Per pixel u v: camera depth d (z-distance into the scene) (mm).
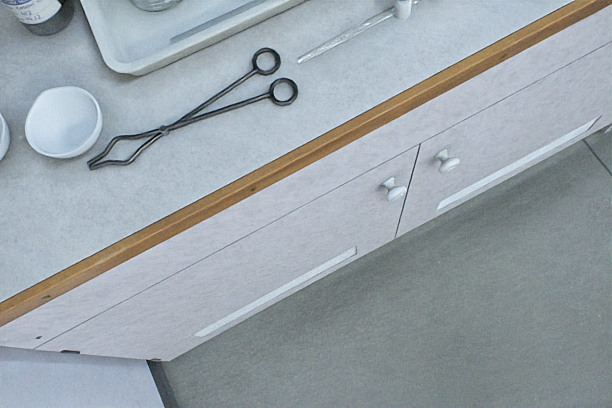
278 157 539
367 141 638
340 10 584
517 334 1217
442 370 1212
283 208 702
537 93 795
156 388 1214
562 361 1188
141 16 611
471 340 1224
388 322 1258
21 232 547
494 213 1309
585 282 1234
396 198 804
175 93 577
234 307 1069
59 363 867
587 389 1164
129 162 551
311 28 582
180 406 1257
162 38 598
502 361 1203
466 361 1212
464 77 559
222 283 875
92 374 955
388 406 1202
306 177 645
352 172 708
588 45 719
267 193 630
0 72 614
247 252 794
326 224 866
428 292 1269
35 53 616
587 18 635
